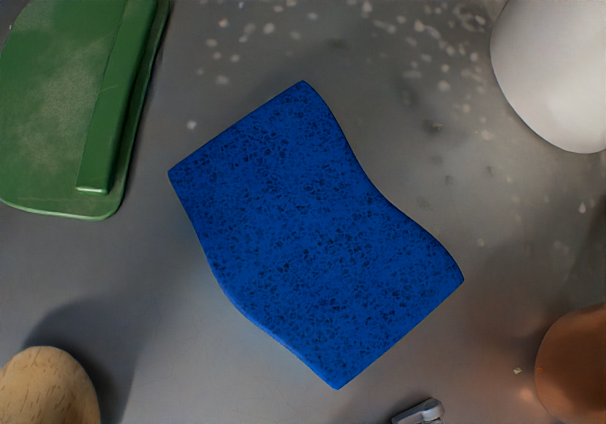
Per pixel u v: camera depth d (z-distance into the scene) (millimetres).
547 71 177
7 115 190
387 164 206
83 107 194
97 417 161
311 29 217
